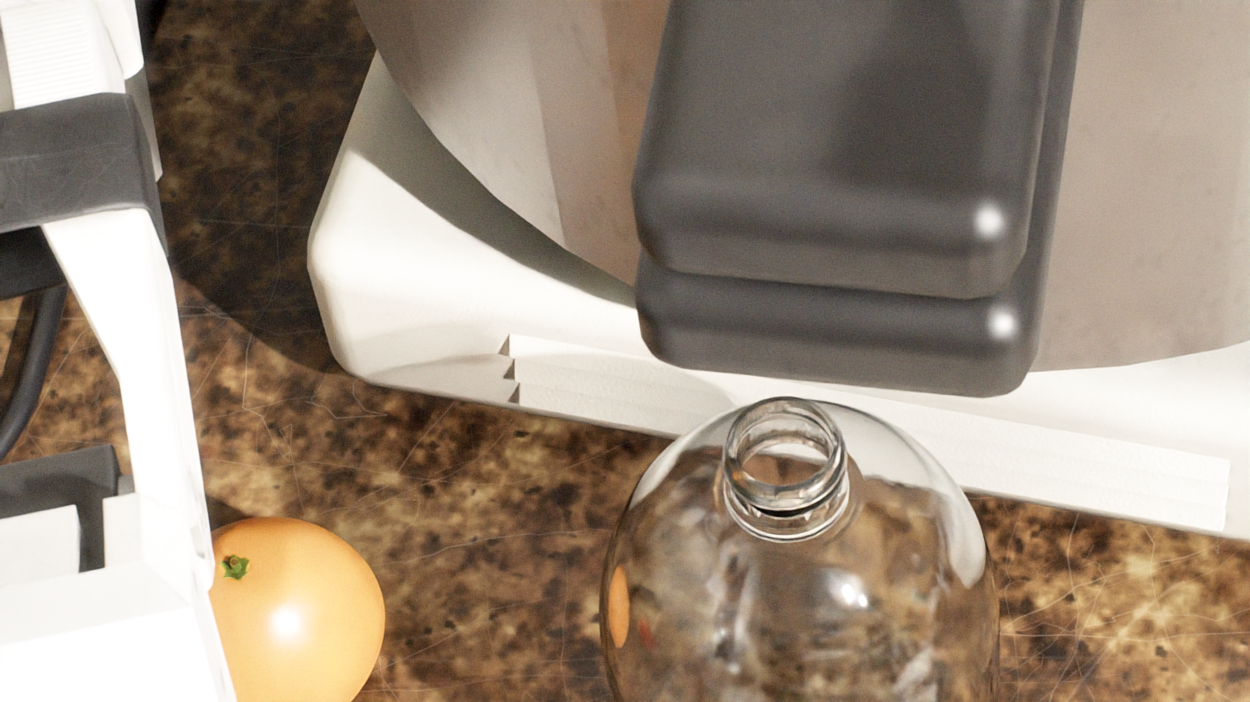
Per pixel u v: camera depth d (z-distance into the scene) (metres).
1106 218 0.700
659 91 0.563
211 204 0.909
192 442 0.605
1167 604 0.826
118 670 0.560
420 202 0.817
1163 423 0.780
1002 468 0.810
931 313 0.568
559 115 0.727
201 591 0.573
